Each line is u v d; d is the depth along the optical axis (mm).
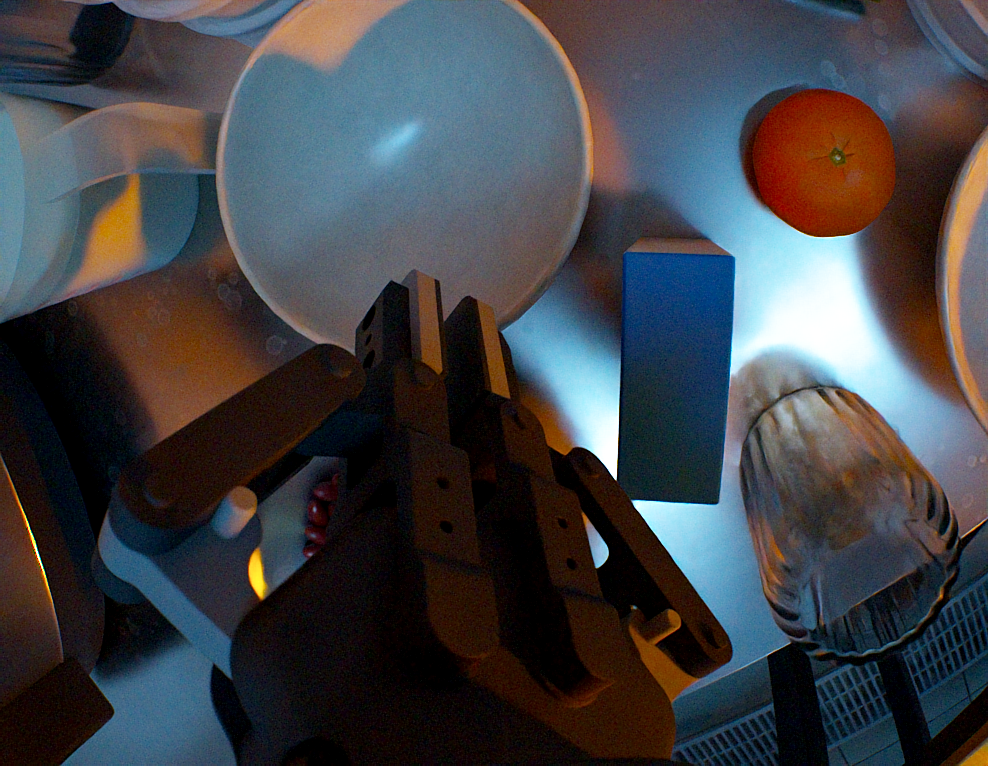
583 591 121
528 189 249
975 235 217
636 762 76
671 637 143
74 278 239
